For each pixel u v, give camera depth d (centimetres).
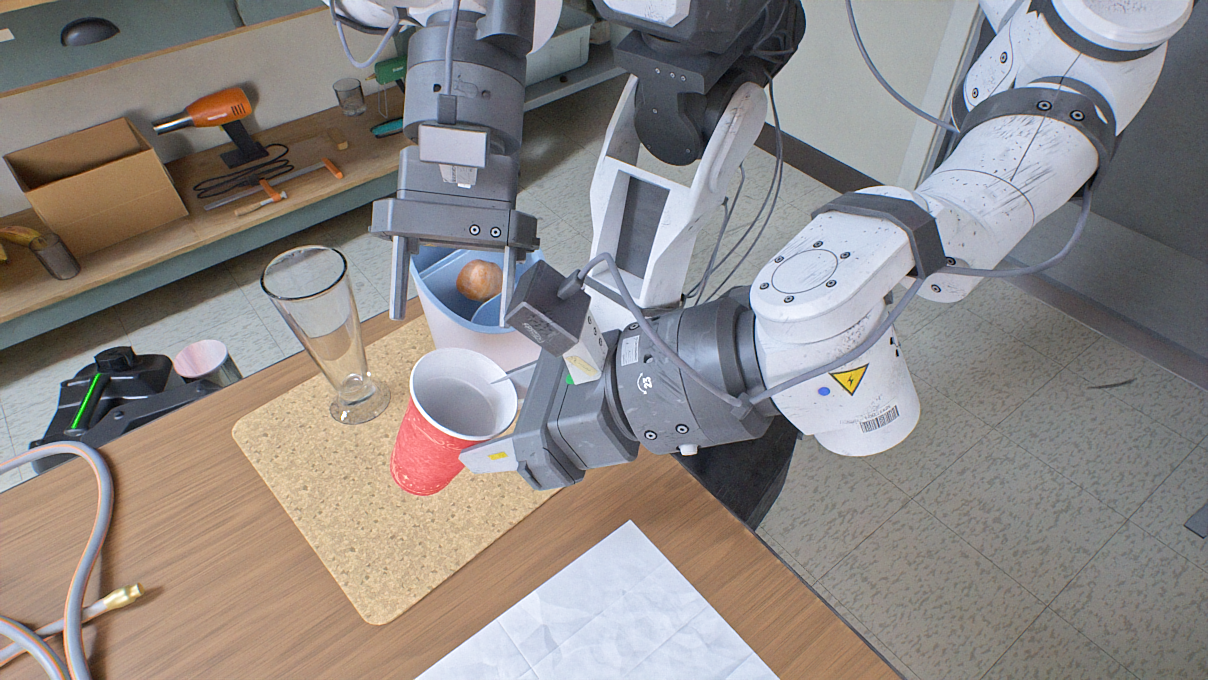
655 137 95.2
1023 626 138.5
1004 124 43.1
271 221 200.8
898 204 38.1
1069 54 43.1
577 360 44.8
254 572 65.3
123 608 63.4
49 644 61.5
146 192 188.5
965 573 145.9
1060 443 166.7
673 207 92.9
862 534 152.2
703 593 62.8
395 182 217.8
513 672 58.7
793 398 40.7
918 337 190.6
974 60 184.0
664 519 67.8
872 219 38.9
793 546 150.7
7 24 136.0
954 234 39.0
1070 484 159.3
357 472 71.9
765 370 39.7
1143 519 153.3
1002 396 176.5
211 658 60.2
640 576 64.0
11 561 66.8
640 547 65.9
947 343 188.9
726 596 62.6
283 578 64.8
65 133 201.4
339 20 67.1
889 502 157.3
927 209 38.4
